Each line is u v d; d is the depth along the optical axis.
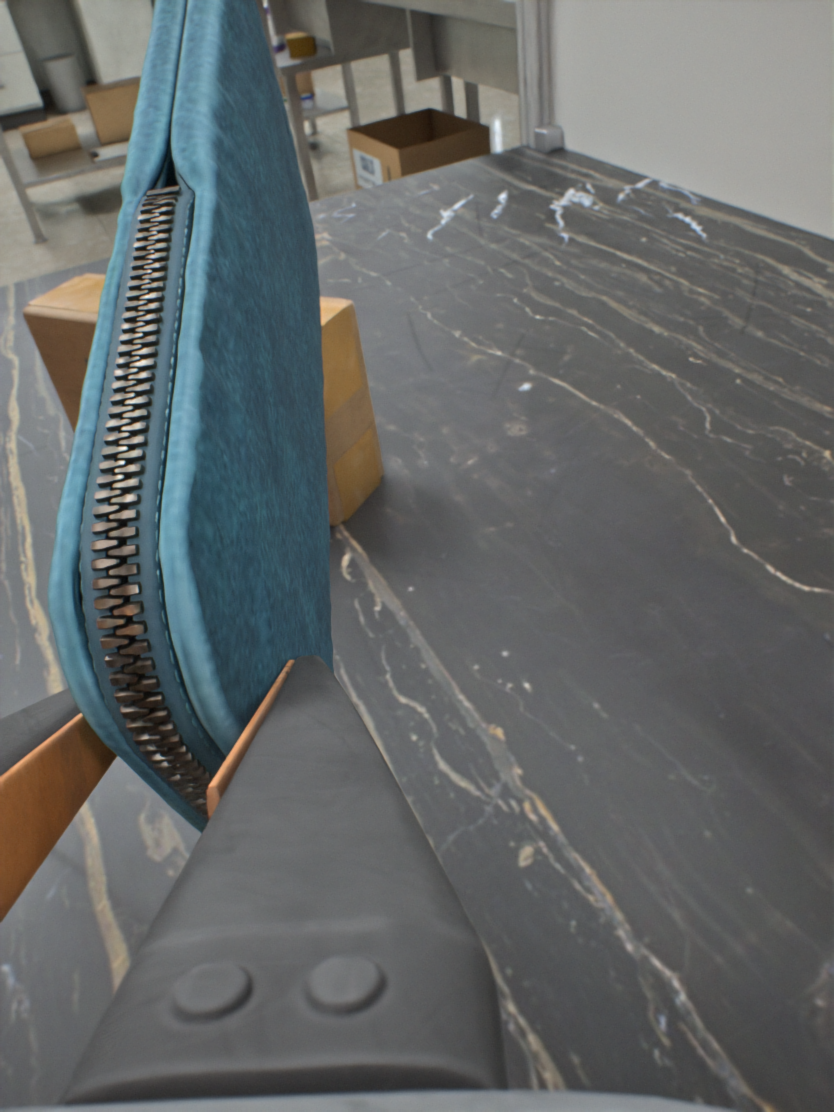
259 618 0.121
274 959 0.054
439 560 0.539
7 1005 0.354
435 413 0.678
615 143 1.081
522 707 0.441
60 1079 0.329
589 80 1.082
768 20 0.814
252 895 0.062
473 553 0.540
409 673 0.469
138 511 0.103
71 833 0.416
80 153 3.688
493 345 0.755
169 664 0.101
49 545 0.604
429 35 1.642
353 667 0.477
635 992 0.328
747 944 0.337
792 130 0.834
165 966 0.055
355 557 0.552
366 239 1.001
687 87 0.937
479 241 0.951
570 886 0.364
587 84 1.088
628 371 0.691
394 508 0.587
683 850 0.370
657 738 0.416
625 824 0.383
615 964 0.337
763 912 0.345
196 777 0.115
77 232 3.587
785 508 0.536
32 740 0.102
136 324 0.121
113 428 0.110
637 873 0.365
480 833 0.388
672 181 1.012
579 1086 0.306
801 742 0.404
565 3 1.070
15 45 5.131
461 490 0.594
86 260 3.297
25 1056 0.338
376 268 0.928
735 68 0.869
